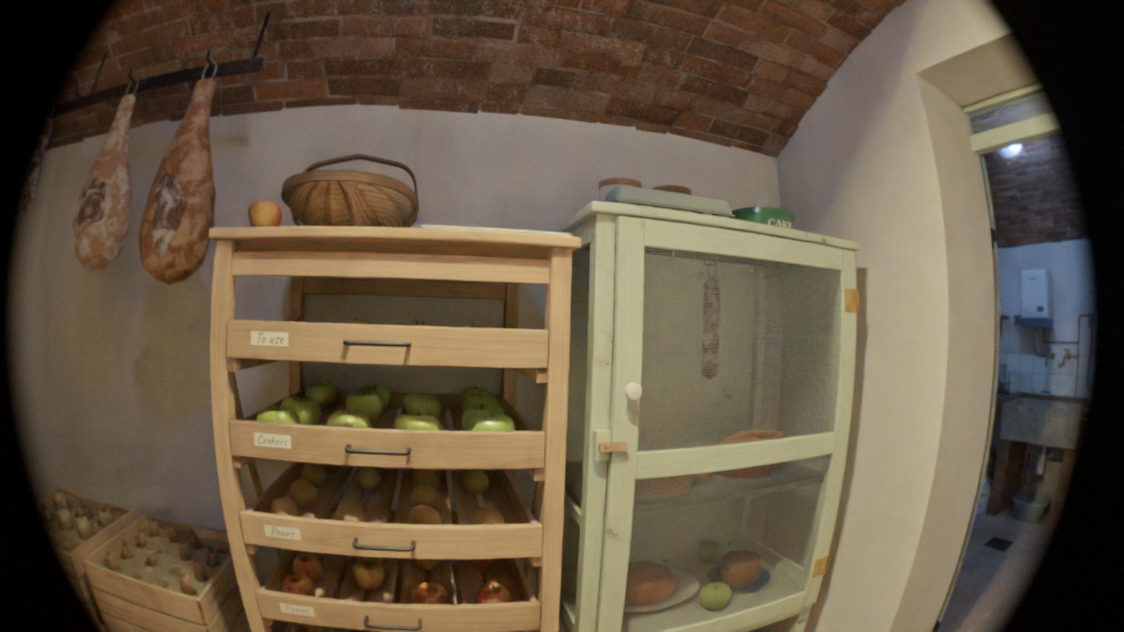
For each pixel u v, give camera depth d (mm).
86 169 1042
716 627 1033
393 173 1319
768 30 1122
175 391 1161
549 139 1419
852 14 989
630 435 973
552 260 834
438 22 1091
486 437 805
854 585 1095
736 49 1205
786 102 1377
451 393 1358
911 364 1028
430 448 784
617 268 971
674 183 1509
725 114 1432
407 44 1137
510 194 1394
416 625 771
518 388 1399
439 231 780
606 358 983
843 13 1001
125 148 799
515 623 813
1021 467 2278
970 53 707
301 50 1081
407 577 982
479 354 803
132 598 659
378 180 849
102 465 1068
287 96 1202
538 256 950
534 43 1184
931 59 836
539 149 1413
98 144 1051
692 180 1524
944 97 948
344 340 725
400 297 1327
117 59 845
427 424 830
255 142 1218
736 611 1064
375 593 886
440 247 858
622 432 969
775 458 1057
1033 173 1794
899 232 1069
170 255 812
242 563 702
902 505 991
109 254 796
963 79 834
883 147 1092
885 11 931
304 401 912
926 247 974
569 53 1231
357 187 839
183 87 1051
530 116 1407
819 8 1003
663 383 1472
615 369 967
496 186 1385
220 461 700
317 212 883
